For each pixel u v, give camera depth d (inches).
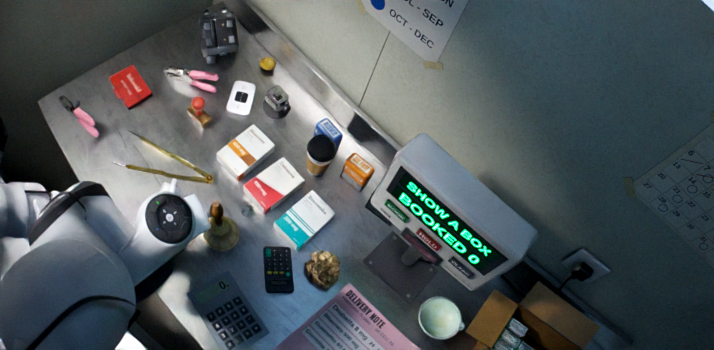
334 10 39.99
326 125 41.85
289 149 42.25
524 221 29.18
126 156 34.27
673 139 27.87
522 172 36.63
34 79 33.52
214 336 28.67
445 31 34.11
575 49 28.99
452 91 36.65
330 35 41.93
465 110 36.85
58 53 34.96
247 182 38.40
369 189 43.19
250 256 34.47
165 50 42.43
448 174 29.23
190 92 41.07
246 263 33.95
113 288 10.90
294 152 42.28
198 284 31.01
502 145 36.44
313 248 37.33
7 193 17.51
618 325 39.42
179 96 40.25
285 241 36.65
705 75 24.82
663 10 24.60
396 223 32.91
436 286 39.59
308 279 35.42
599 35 27.61
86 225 13.85
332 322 33.84
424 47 36.02
